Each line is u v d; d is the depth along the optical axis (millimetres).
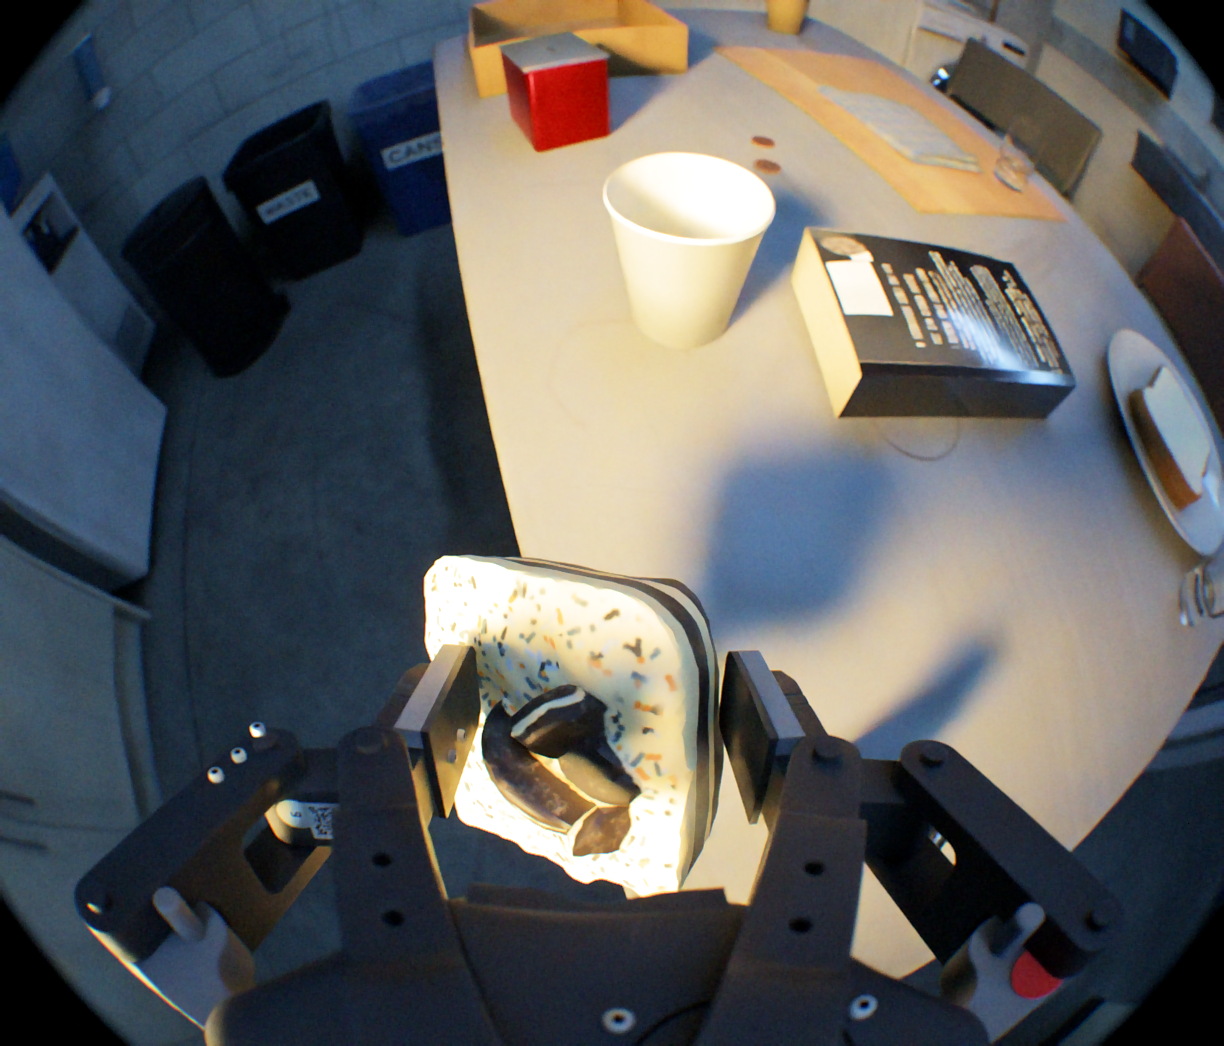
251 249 1493
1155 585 217
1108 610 216
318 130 974
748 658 111
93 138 642
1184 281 394
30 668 460
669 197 260
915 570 237
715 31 565
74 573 805
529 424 276
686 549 247
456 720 99
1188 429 230
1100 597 220
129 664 865
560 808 99
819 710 214
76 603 680
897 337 240
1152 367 281
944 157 382
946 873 60
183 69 697
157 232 756
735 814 198
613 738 100
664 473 262
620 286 314
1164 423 234
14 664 410
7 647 402
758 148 388
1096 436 265
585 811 99
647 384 283
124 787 623
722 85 454
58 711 508
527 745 97
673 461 265
